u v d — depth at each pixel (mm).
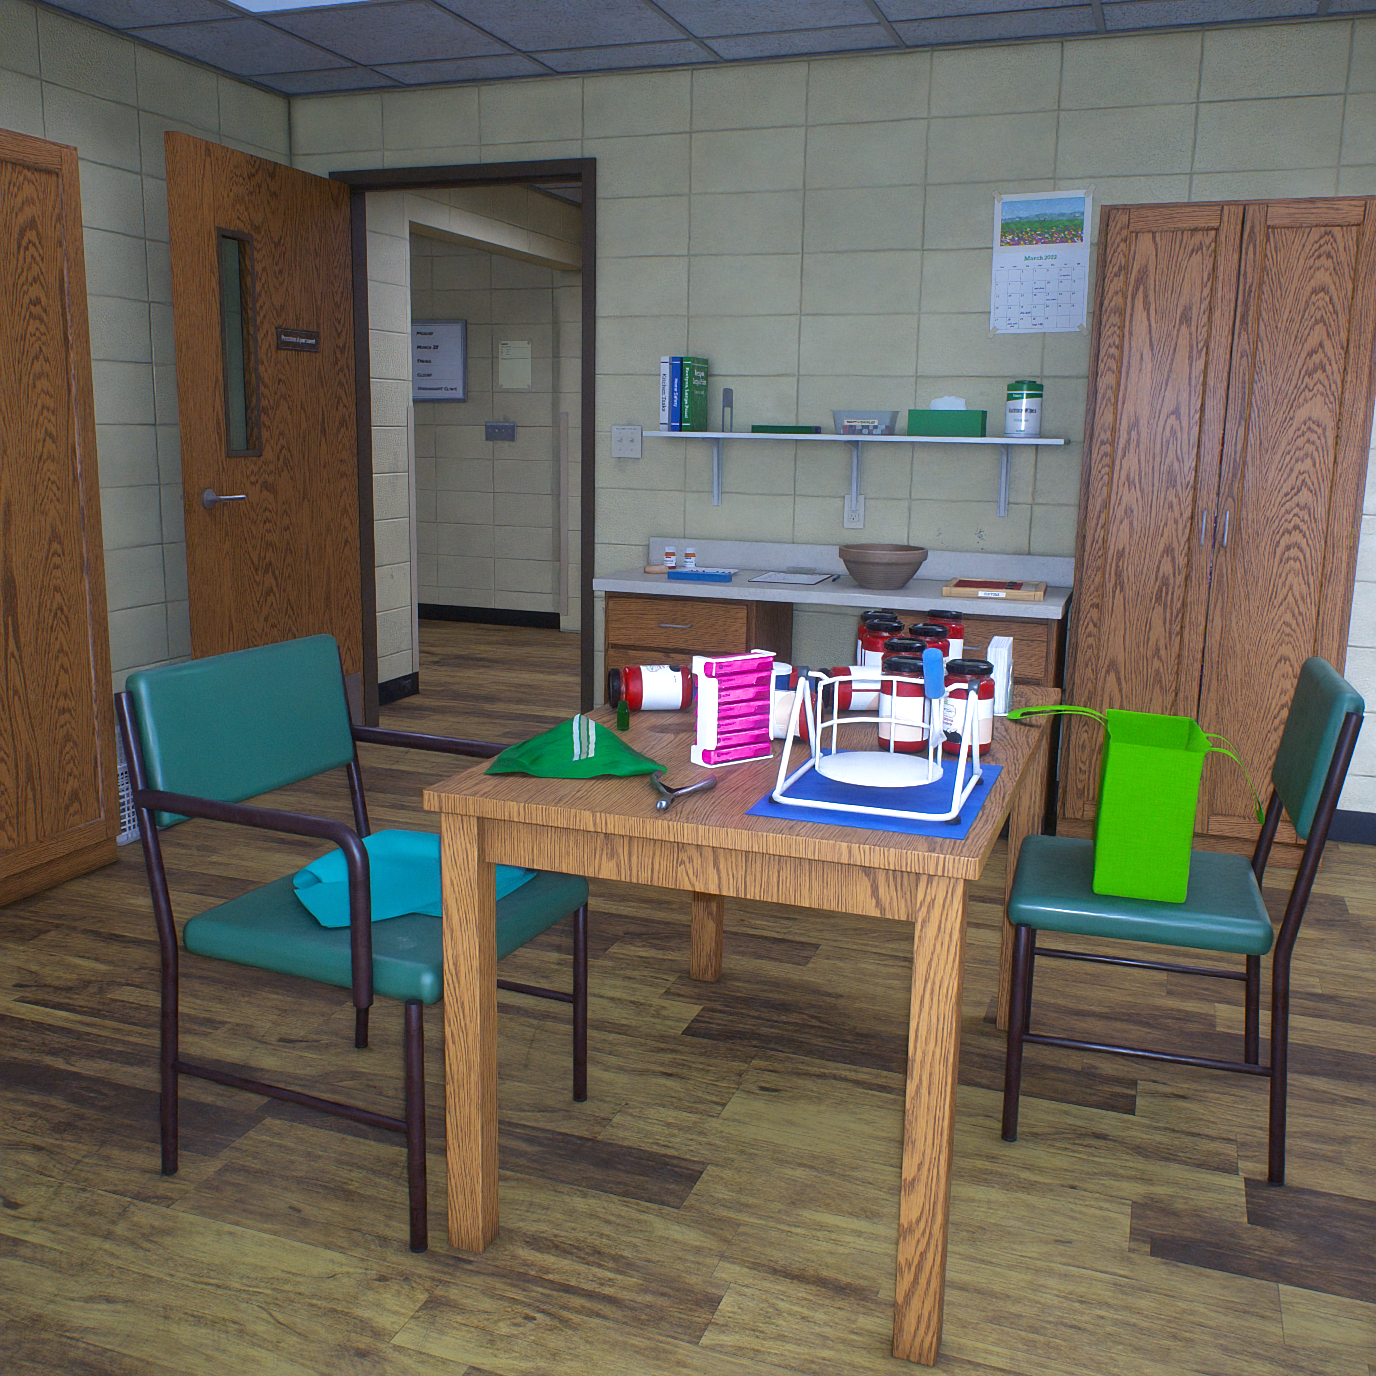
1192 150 4111
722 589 4322
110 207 4345
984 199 4340
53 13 4070
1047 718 2535
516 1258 2087
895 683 2028
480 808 1932
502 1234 2148
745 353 4697
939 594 4204
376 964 2062
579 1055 2552
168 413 4669
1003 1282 2049
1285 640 3878
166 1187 2262
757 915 3562
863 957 3293
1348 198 3645
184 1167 2323
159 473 4652
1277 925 3555
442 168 4955
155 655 4706
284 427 4812
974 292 4401
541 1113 2525
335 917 2199
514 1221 2183
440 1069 2689
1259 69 4013
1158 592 3975
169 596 4748
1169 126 4121
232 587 4599
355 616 5356
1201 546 3904
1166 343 3850
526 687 6553
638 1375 1835
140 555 4598
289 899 2308
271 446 4748
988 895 3745
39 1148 2375
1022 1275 2066
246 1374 1824
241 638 4668
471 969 2009
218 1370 1831
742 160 4585
